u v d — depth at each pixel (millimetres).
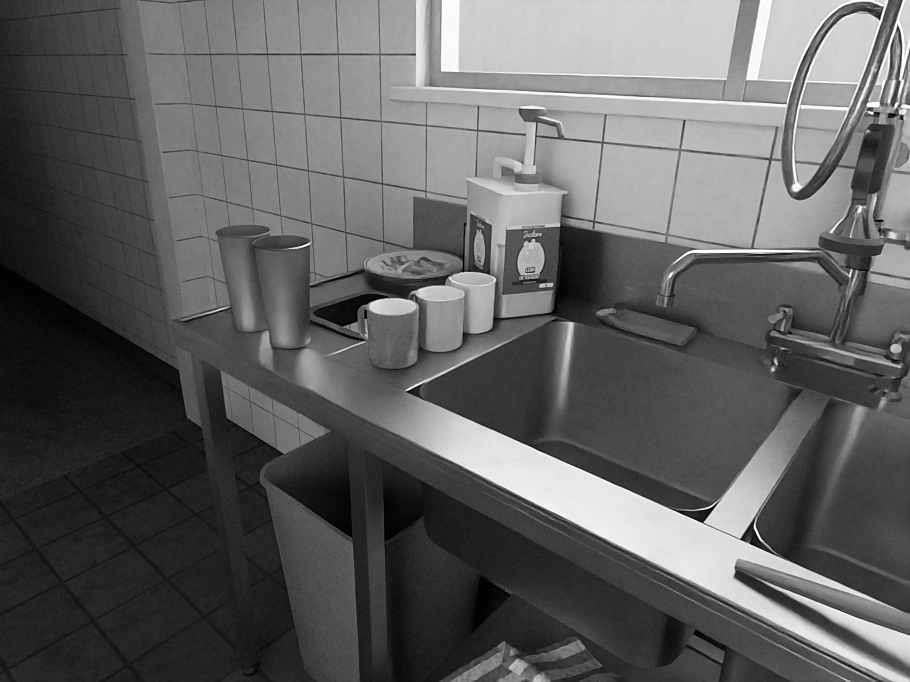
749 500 703
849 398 936
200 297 2361
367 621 1034
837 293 1000
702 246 1133
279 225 1962
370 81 1541
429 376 972
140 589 1731
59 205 3150
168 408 2652
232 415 2551
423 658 1380
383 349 975
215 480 1274
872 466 928
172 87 2077
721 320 1134
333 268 1847
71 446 2370
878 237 784
